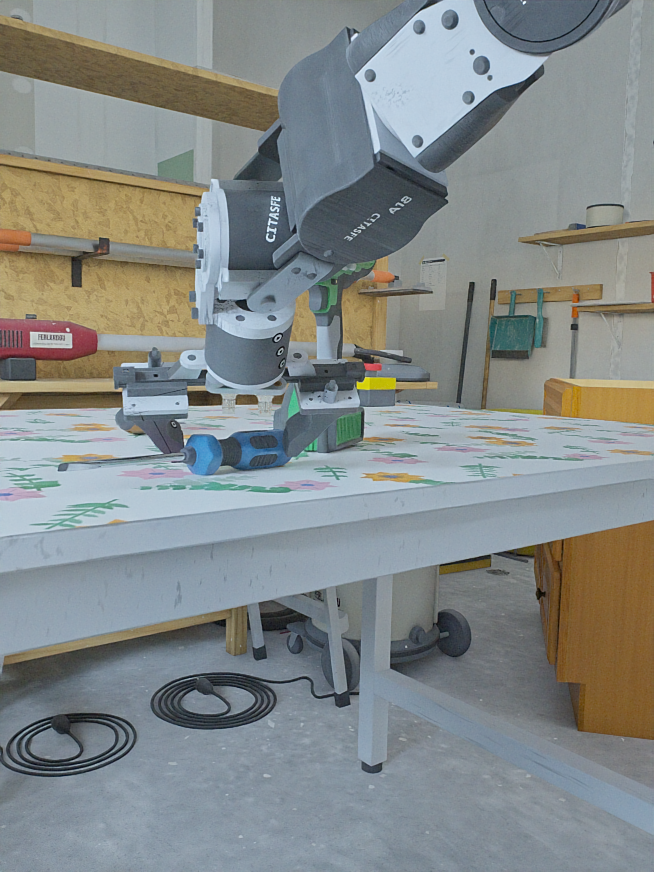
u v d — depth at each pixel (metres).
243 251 0.448
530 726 1.907
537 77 0.377
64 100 3.437
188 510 0.458
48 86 3.391
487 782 1.649
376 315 2.510
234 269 0.454
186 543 0.448
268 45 4.094
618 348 3.678
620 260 3.659
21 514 0.436
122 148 3.614
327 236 0.409
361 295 2.484
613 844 1.447
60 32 1.744
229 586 0.481
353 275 0.816
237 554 0.482
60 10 3.391
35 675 2.138
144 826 1.468
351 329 2.473
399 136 0.363
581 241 3.776
